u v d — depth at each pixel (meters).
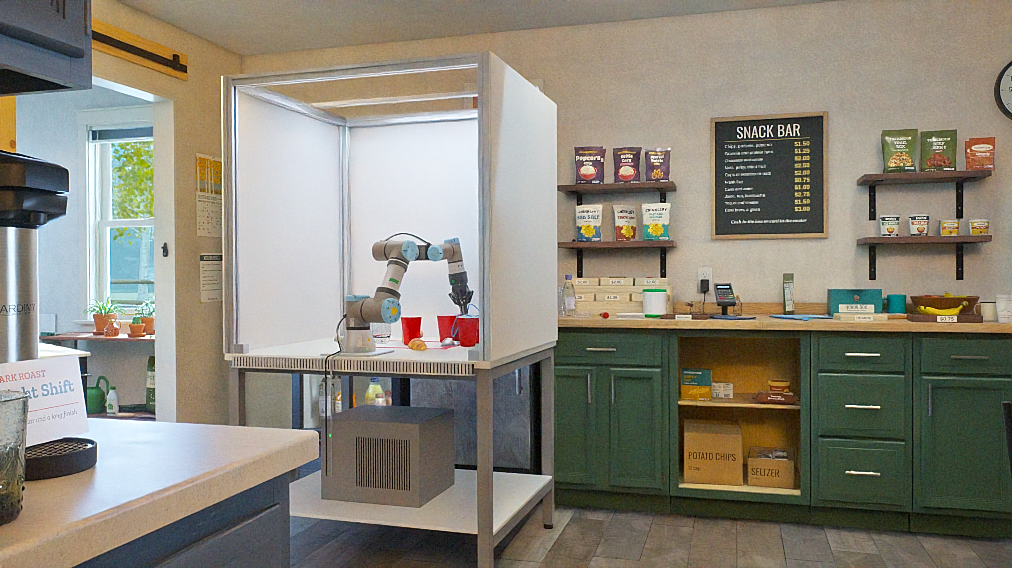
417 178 3.746
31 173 0.868
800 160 4.009
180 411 4.354
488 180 2.683
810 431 3.524
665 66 4.205
